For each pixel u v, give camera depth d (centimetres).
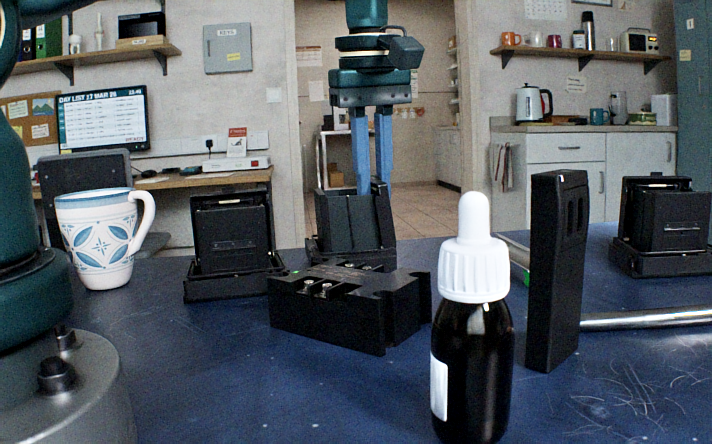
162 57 247.2
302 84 711.8
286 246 280.6
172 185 199.4
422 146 753.6
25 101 242.2
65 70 236.6
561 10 283.7
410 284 35.0
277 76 265.2
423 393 27.4
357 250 52.8
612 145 250.8
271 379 29.7
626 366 28.0
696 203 42.5
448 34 732.7
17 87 241.6
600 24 289.3
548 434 22.3
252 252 45.3
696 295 38.3
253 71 262.8
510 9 279.0
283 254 61.4
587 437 21.6
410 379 29.2
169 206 258.2
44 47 218.0
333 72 49.9
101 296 46.1
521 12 280.3
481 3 275.8
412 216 508.8
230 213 44.2
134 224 49.4
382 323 32.2
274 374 30.4
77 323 38.7
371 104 50.7
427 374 29.7
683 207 42.8
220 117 263.9
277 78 265.4
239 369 31.1
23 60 216.9
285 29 260.6
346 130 571.8
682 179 48.7
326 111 591.6
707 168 231.5
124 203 47.3
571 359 29.9
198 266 50.9
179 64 255.7
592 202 253.9
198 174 228.9
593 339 32.4
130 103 236.2
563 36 286.7
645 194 45.7
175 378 29.7
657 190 48.8
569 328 29.5
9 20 17.2
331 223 51.8
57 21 232.0
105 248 46.2
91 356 22.3
